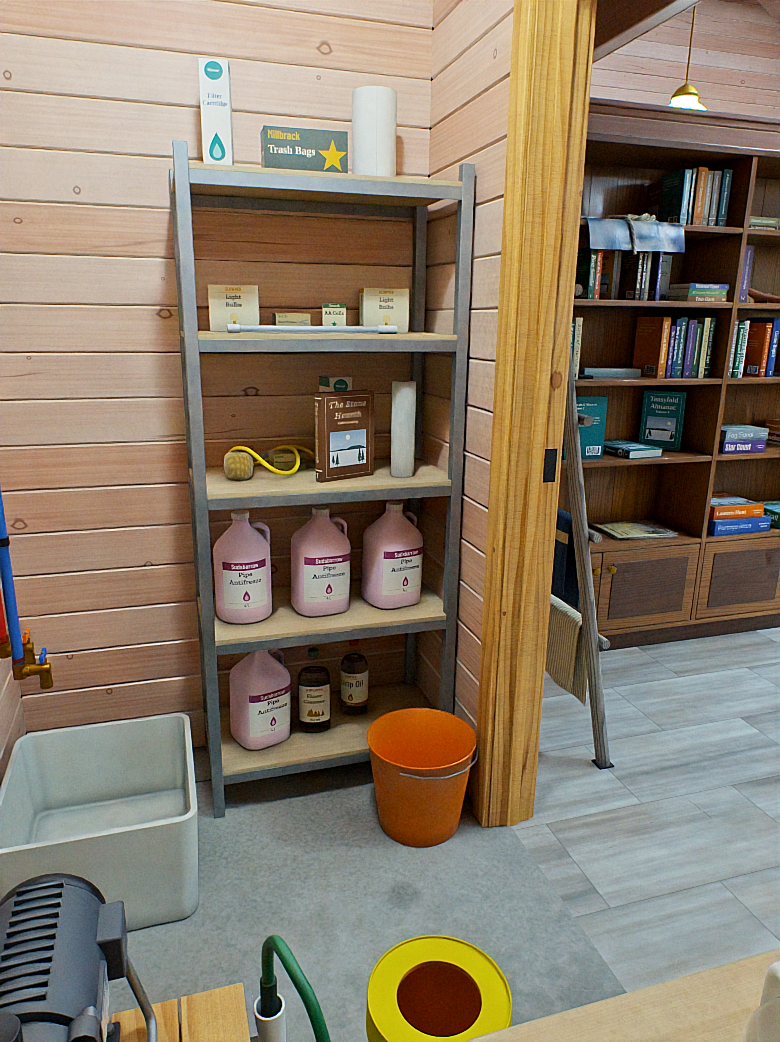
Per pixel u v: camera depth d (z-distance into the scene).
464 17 1.748
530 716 1.890
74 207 1.808
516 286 1.575
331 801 2.047
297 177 1.607
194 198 1.873
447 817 1.857
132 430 1.987
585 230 2.615
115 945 0.978
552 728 2.427
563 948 1.577
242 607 1.919
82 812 1.921
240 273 1.961
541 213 1.543
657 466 3.190
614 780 2.156
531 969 1.525
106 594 2.083
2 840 1.577
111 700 2.170
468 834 1.923
